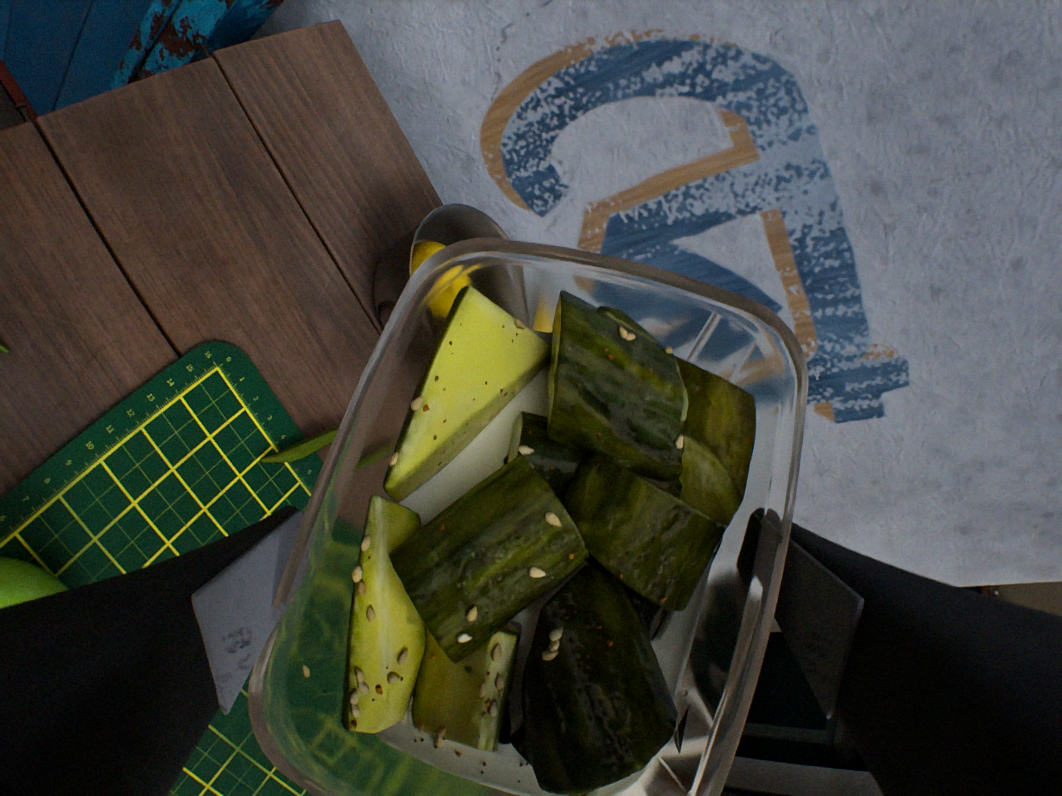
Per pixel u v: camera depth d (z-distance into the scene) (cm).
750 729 148.4
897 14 25.7
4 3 60.4
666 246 41.0
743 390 12.5
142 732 5.7
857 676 7.3
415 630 11.9
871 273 35.1
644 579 10.9
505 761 11.3
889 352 37.3
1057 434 33.8
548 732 10.4
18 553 19.2
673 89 34.3
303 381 32.3
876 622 7.1
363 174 37.6
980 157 27.6
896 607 6.9
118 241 24.8
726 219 37.7
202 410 27.1
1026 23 22.8
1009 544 40.6
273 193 32.1
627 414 12.2
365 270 36.8
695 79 33.2
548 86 37.7
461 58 39.3
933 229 31.5
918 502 43.0
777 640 211.1
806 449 45.5
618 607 11.9
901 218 32.1
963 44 24.8
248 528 10.0
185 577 7.7
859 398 40.5
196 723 7.0
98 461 22.7
